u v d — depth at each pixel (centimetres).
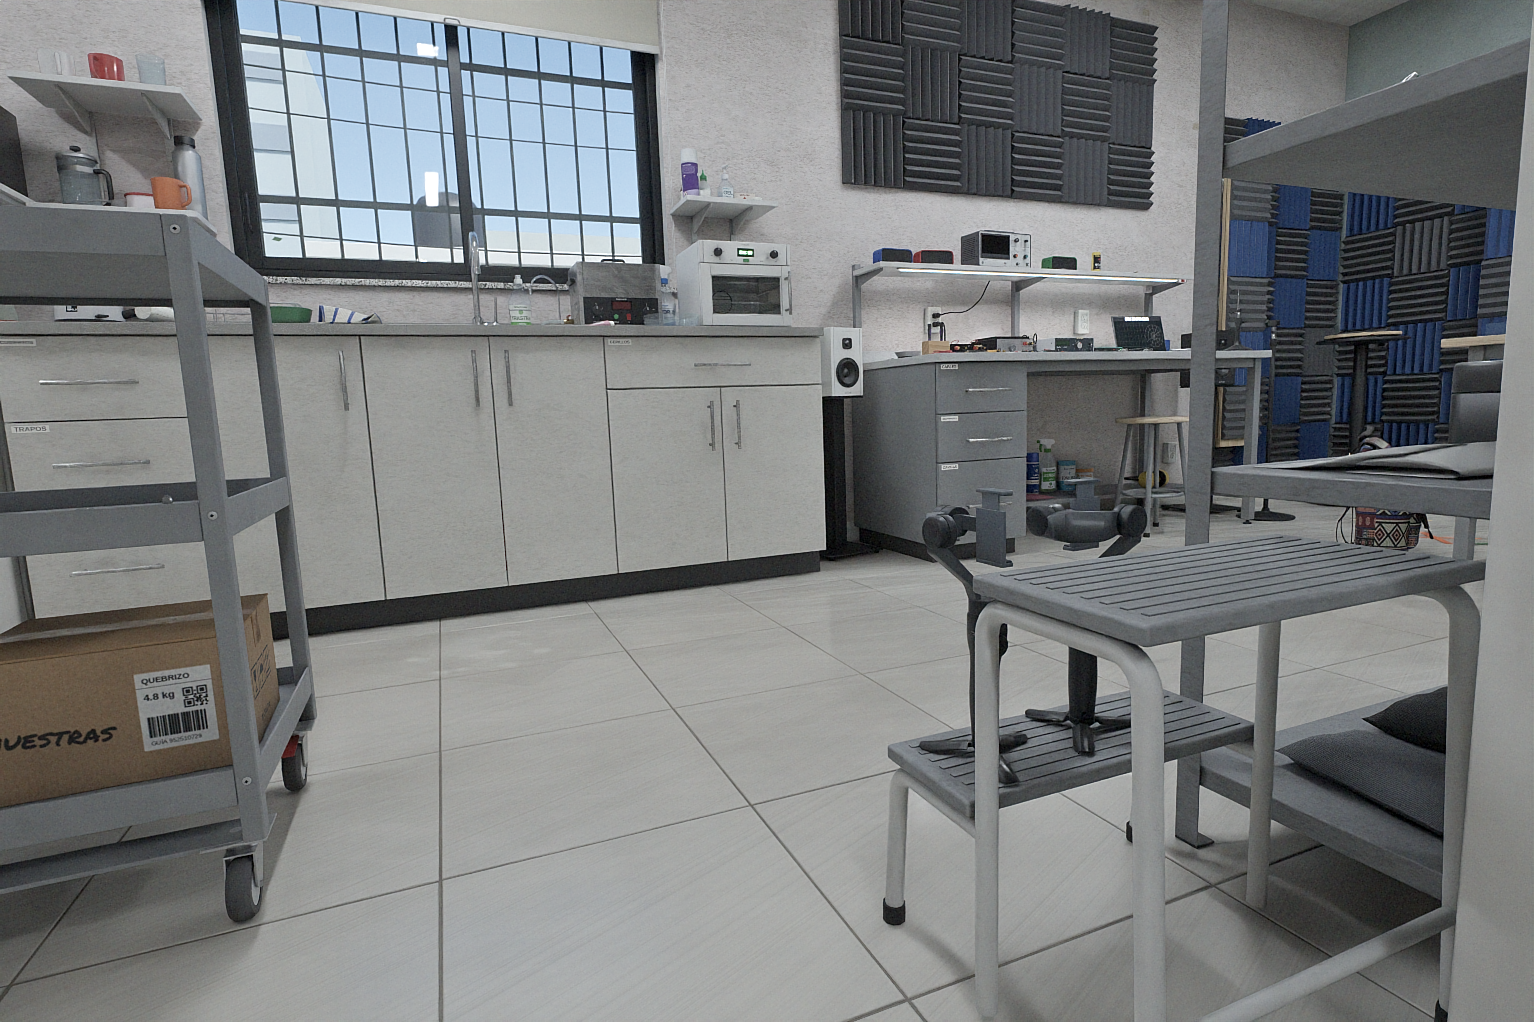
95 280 106.9
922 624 221.6
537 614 248.3
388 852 114.0
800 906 98.3
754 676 183.5
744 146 324.4
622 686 180.0
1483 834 59.8
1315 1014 78.5
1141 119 399.5
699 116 315.9
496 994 85.2
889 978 85.7
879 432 333.3
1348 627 204.7
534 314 299.6
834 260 345.5
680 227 317.7
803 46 329.6
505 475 245.0
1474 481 80.2
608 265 268.0
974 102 361.8
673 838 115.1
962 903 97.8
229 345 213.8
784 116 329.6
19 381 197.7
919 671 183.0
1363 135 85.1
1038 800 122.2
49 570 204.1
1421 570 68.8
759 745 145.8
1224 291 423.6
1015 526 313.0
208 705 102.7
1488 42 397.7
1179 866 103.8
